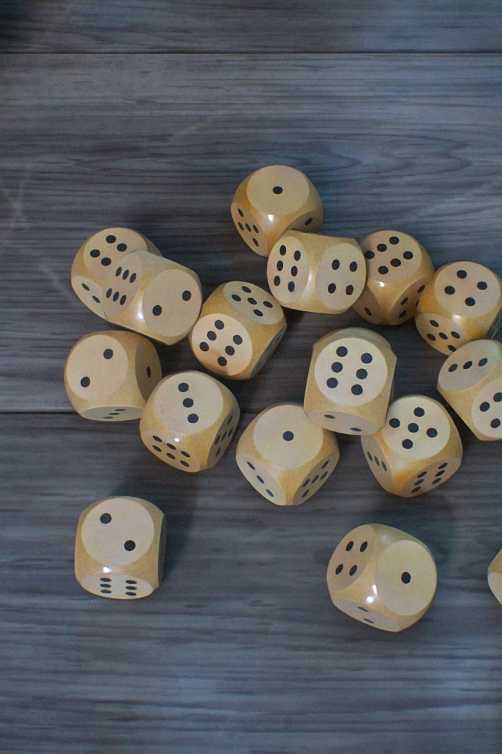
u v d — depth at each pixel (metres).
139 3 0.643
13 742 0.463
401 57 0.625
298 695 0.472
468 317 0.517
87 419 0.528
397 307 0.532
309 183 0.551
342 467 0.517
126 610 0.488
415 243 0.533
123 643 0.481
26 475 0.515
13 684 0.474
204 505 0.509
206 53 0.628
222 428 0.499
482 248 0.569
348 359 0.473
